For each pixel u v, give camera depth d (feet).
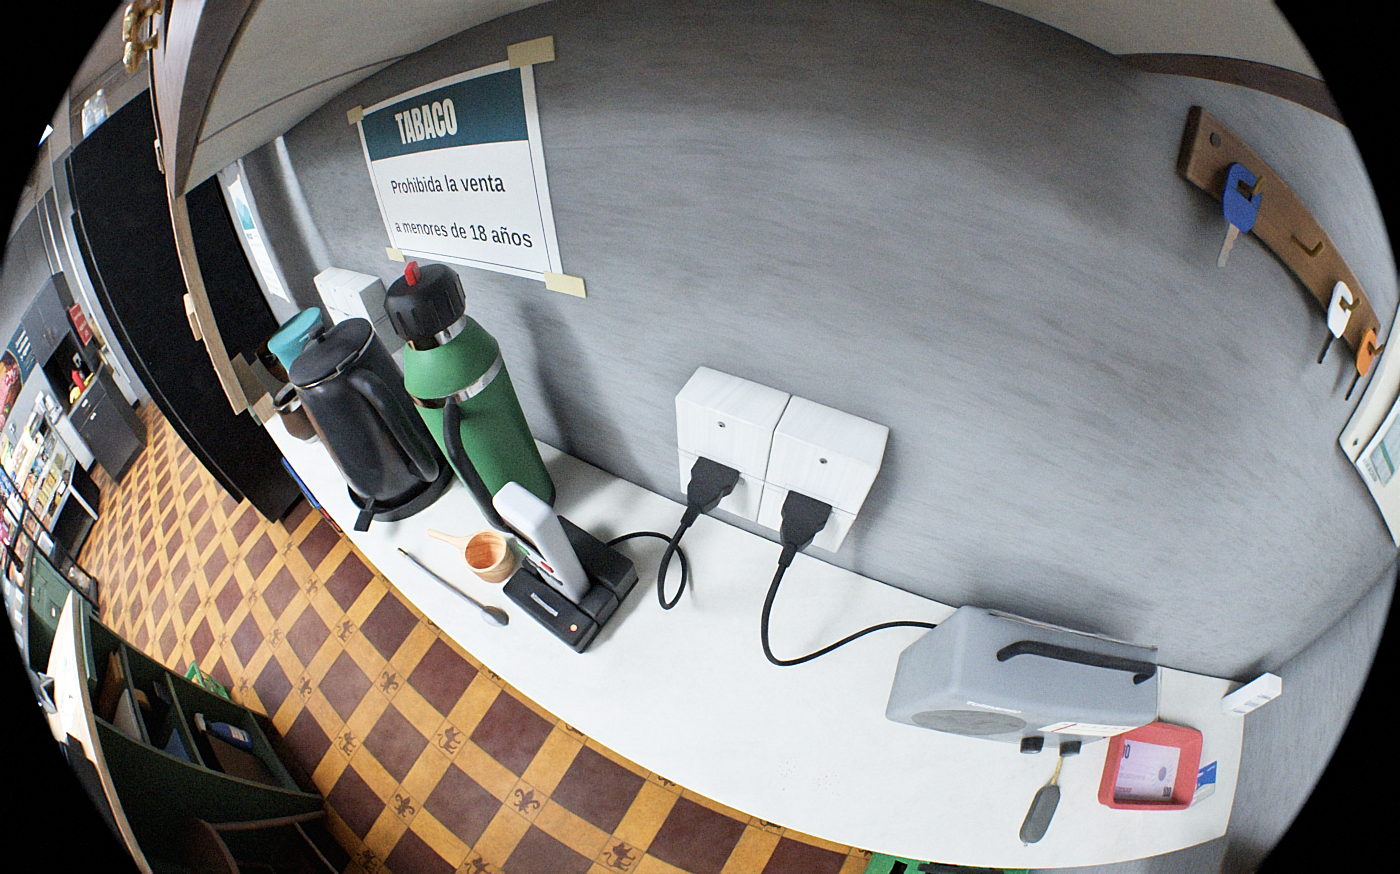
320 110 1.039
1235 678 0.678
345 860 1.799
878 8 0.421
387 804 2.457
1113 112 0.331
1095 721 0.623
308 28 0.219
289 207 1.712
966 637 0.830
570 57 0.673
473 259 1.242
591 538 1.360
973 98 0.455
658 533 1.537
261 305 3.568
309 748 2.608
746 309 0.945
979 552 1.090
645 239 0.934
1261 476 0.417
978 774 0.888
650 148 0.770
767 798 0.934
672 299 1.020
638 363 1.232
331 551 4.409
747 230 0.813
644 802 2.884
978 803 0.818
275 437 1.872
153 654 2.358
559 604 1.246
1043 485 0.841
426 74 0.801
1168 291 0.438
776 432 0.963
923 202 0.617
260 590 3.809
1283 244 0.182
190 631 2.983
